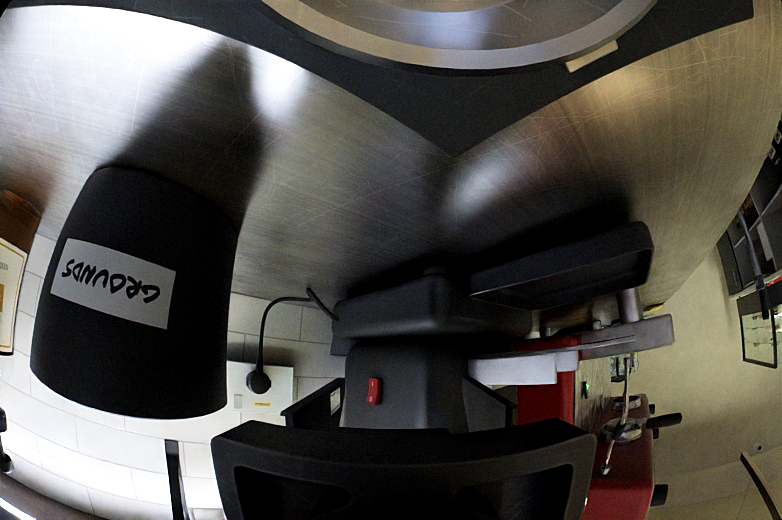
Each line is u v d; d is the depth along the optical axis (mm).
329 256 218
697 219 119
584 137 83
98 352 58
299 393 401
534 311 505
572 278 233
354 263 233
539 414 350
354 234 178
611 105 64
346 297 371
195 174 107
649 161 84
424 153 104
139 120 65
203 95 66
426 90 69
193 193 120
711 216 109
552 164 102
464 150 94
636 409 473
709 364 1309
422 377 216
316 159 107
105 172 79
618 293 362
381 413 240
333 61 59
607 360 687
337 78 65
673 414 265
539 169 107
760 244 672
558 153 95
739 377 881
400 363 239
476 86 66
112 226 76
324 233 177
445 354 221
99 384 53
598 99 64
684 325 1732
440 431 72
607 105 65
